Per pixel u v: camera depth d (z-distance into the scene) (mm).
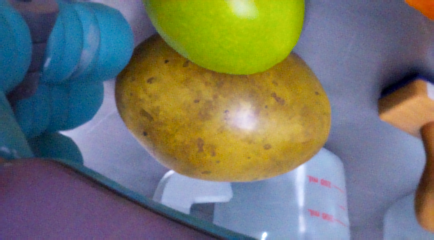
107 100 444
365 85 423
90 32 113
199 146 343
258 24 289
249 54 297
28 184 53
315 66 410
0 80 97
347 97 433
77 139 482
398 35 385
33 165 55
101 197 53
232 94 336
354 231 585
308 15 375
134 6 374
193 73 339
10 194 52
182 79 340
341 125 458
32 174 54
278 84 345
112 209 52
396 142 473
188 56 307
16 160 57
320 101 359
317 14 374
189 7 286
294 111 346
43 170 54
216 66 305
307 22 380
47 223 50
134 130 357
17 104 129
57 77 113
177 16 290
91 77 117
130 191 56
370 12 371
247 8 285
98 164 508
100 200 53
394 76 415
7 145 64
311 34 388
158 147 352
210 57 299
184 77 340
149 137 352
